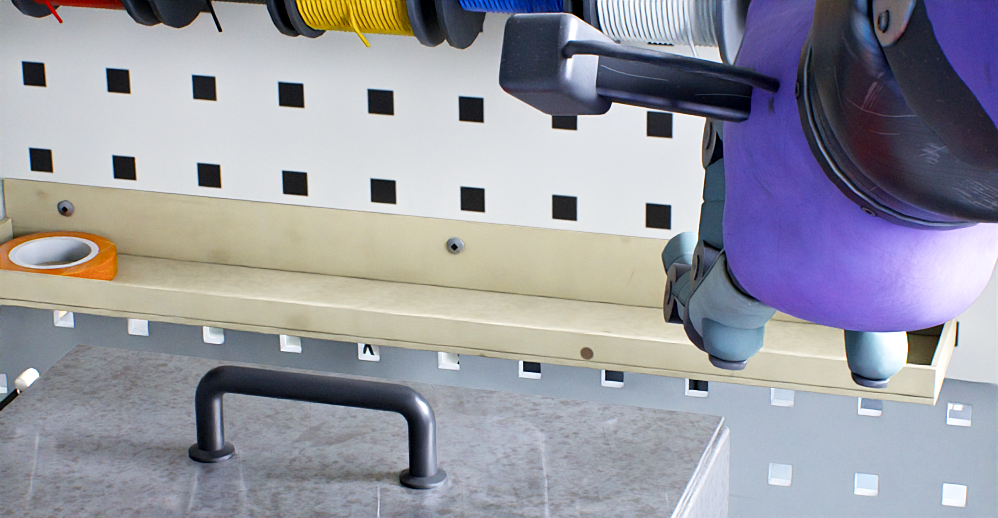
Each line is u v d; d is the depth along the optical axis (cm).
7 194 110.9
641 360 98.3
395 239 106.2
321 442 91.8
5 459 90.8
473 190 104.5
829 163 53.5
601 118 101.7
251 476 89.3
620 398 112.3
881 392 95.9
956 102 43.5
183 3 99.0
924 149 48.6
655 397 111.7
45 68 108.3
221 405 90.2
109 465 90.2
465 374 114.1
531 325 99.3
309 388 88.4
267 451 91.2
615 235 103.3
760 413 110.5
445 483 88.6
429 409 87.8
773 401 110.5
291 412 94.3
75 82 108.1
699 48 99.5
